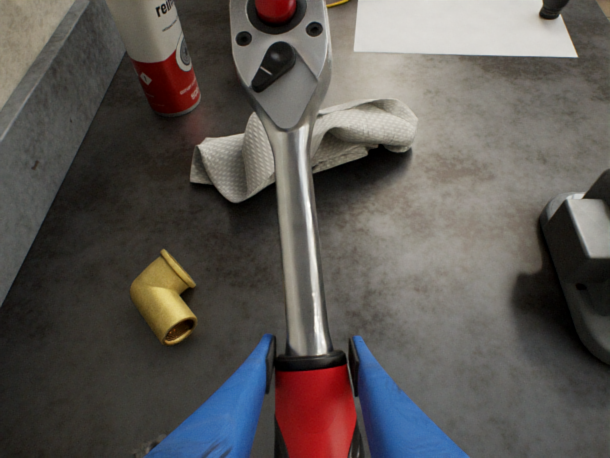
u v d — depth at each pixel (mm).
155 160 489
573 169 454
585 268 318
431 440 80
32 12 456
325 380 126
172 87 498
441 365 343
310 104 147
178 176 473
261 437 318
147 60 466
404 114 499
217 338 364
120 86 571
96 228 437
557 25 606
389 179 457
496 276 386
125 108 545
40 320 381
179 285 365
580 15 618
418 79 553
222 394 99
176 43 468
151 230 432
